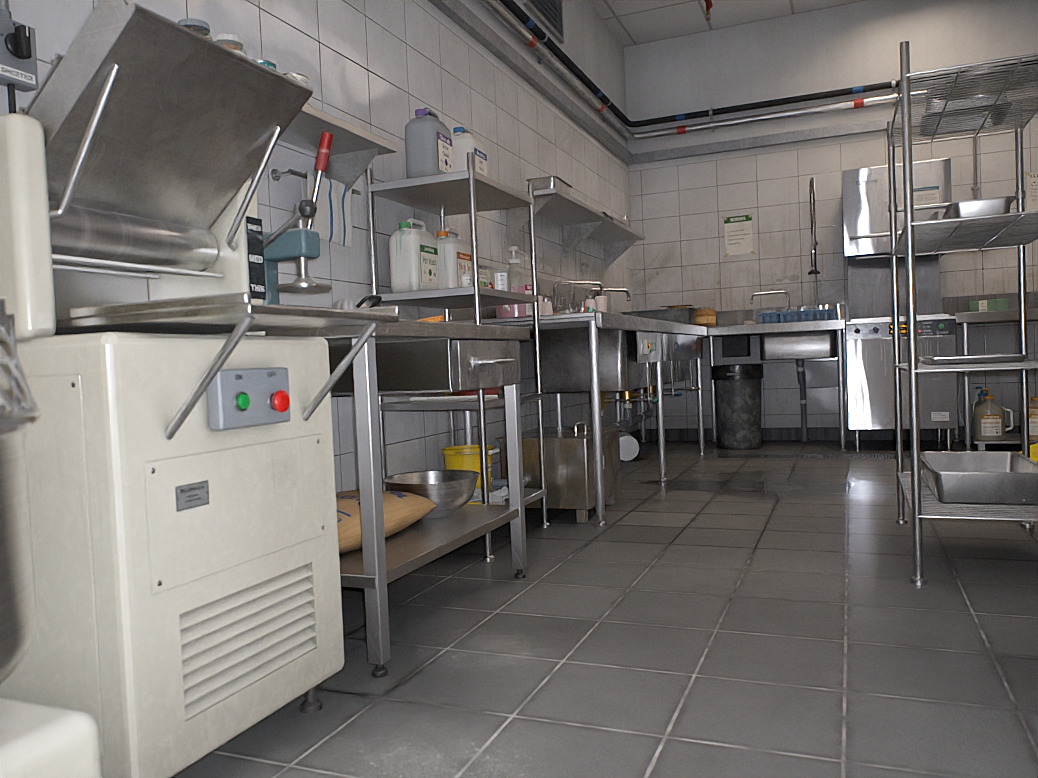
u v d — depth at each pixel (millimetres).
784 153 6140
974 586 2297
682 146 6428
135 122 1346
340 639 1658
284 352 1519
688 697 1636
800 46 6061
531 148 4566
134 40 1224
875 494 3792
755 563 2650
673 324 4606
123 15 1194
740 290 6311
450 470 2641
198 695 1301
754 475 4536
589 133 5614
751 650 1879
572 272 5185
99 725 1202
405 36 3281
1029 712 1505
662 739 1462
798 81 6078
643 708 1594
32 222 1228
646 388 5374
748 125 6230
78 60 1233
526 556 2610
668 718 1545
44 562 1230
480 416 2821
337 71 2833
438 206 3273
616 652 1903
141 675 1197
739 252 6299
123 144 1365
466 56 3809
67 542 1209
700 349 5482
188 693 1290
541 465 3358
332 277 2772
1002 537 2856
